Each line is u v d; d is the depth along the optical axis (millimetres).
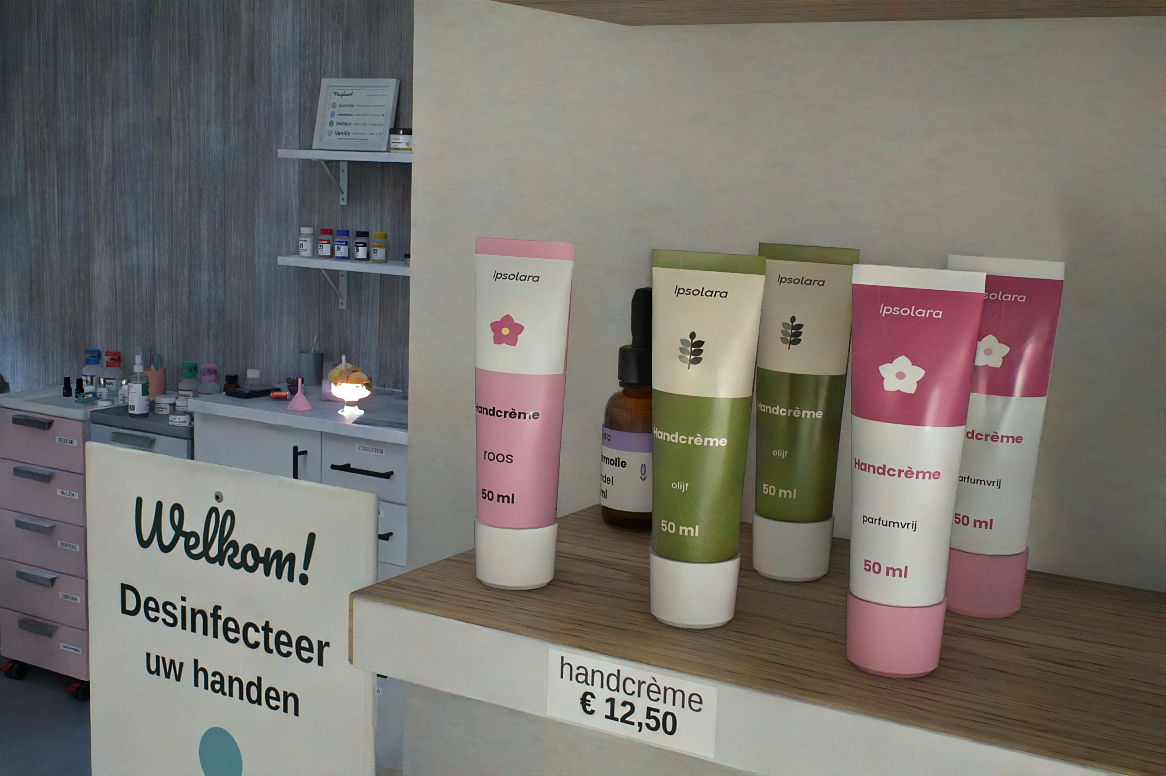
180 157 4270
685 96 655
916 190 606
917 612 461
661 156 664
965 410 456
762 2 547
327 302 4045
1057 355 584
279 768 710
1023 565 532
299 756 702
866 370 463
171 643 739
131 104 4349
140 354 4204
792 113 630
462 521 746
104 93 4402
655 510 512
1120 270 568
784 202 636
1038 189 580
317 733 694
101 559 759
